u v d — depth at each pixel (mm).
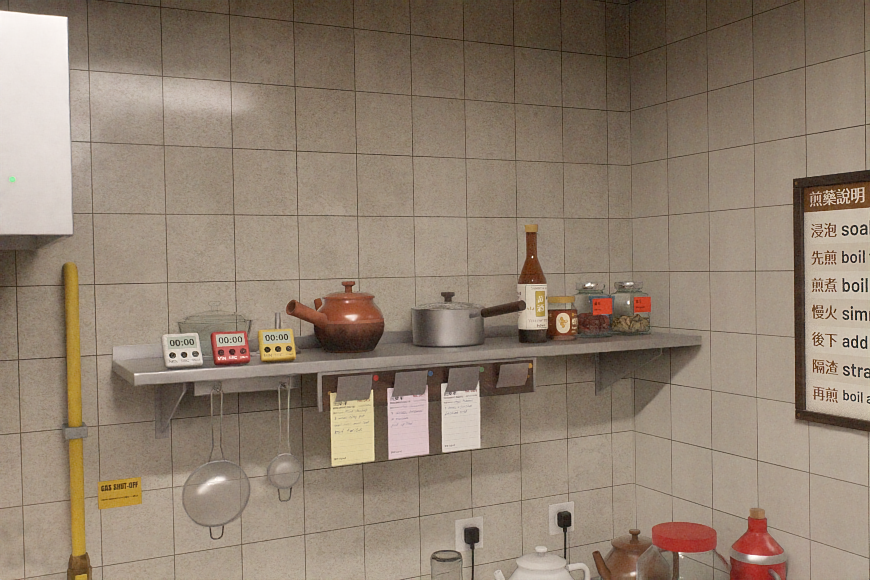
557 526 2471
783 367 2090
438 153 2297
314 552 2158
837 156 1943
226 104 2052
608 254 2543
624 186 2566
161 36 1985
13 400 1860
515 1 2395
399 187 2249
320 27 2151
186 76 2011
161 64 1986
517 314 2409
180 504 2015
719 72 2245
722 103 2239
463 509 2341
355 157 2195
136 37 1962
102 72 1931
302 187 2135
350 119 2188
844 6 1918
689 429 2374
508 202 2392
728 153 2225
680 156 2378
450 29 2309
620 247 2561
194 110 2019
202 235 2030
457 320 2092
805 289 2020
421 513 2286
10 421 1858
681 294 2388
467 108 2333
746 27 2163
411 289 2267
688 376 2373
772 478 2128
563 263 2474
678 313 2400
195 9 2018
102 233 1934
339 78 2174
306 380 2144
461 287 2331
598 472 2535
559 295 2469
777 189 2092
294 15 2122
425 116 2279
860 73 1887
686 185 2360
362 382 1862
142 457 1977
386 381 1907
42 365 1884
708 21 2274
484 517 2369
